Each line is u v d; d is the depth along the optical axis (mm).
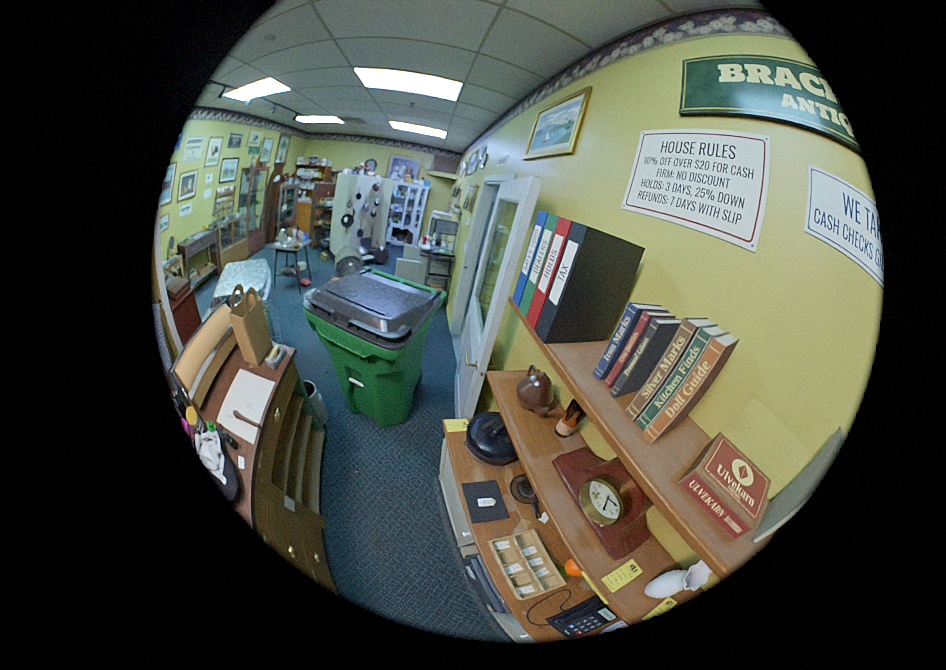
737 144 305
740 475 134
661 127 526
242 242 2029
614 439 300
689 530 99
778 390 188
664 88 484
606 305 577
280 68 559
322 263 3524
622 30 561
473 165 3396
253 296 607
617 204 707
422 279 3648
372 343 1022
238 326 455
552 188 1113
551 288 548
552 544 416
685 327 295
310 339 1863
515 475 730
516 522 508
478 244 2713
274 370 609
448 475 882
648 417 319
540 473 492
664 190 533
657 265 550
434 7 553
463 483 624
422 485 1082
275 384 554
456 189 4943
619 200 700
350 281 1355
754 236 298
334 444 1037
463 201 3702
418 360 1641
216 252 1244
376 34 715
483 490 616
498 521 501
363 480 901
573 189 948
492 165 2319
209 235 986
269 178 2773
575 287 509
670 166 510
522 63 1172
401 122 3294
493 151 2405
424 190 5965
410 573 337
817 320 136
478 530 446
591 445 622
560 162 1069
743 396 264
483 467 736
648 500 261
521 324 1223
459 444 817
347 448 1075
